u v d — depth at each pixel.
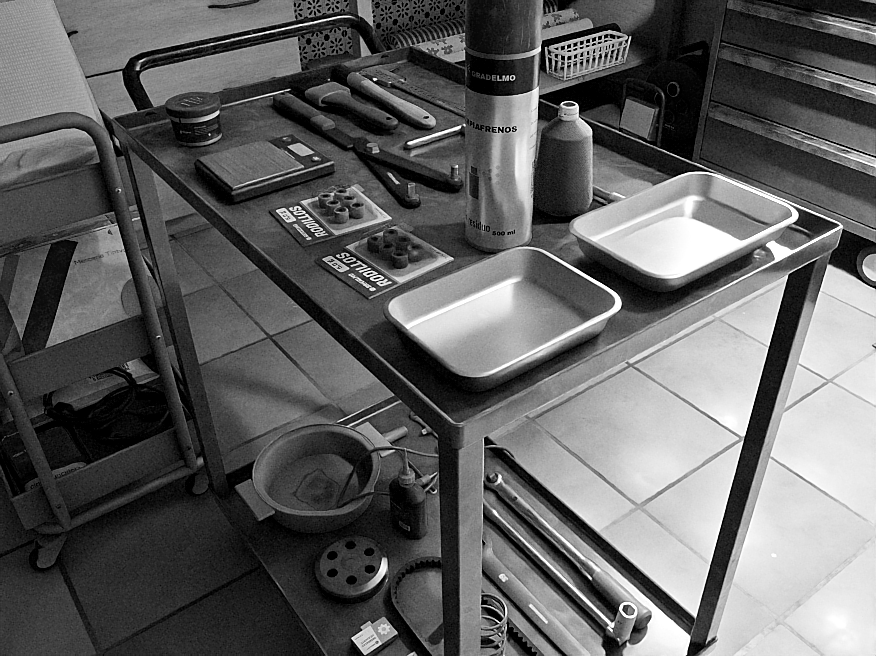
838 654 1.293
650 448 1.671
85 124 1.126
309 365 1.915
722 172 2.329
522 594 1.241
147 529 1.528
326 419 1.763
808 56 1.998
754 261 0.766
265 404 1.807
